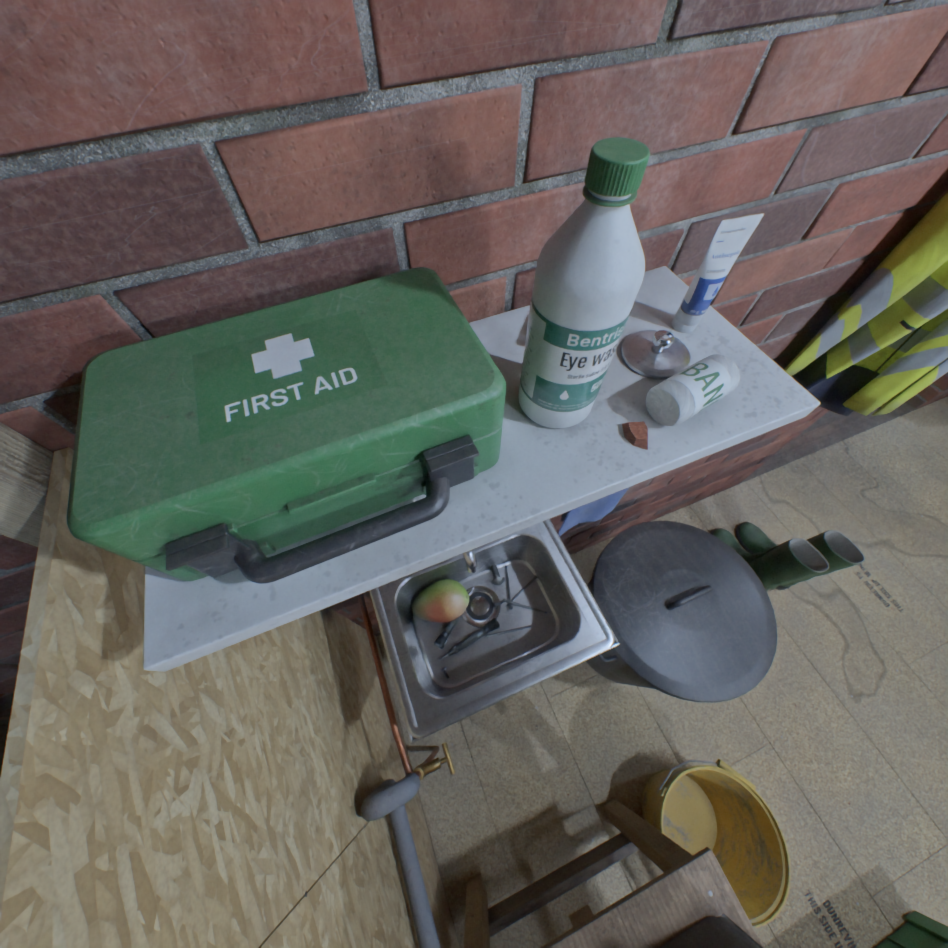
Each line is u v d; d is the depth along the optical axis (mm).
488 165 316
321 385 260
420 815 1210
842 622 1527
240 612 284
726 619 1009
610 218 220
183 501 221
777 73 344
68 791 270
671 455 343
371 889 684
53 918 237
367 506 303
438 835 1237
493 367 266
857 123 422
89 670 316
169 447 238
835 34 335
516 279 420
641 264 242
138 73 212
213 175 260
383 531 274
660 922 721
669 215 426
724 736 1350
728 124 367
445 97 275
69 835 261
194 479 226
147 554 243
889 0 334
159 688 380
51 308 285
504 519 316
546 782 1298
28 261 258
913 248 598
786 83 354
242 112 240
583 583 766
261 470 229
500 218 356
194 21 205
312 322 292
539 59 275
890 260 629
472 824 1249
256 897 408
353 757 825
